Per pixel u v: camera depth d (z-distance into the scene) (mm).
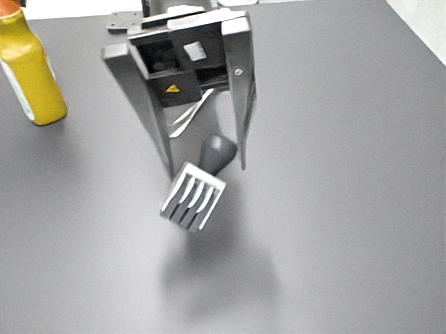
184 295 395
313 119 576
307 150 532
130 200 477
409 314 380
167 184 494
